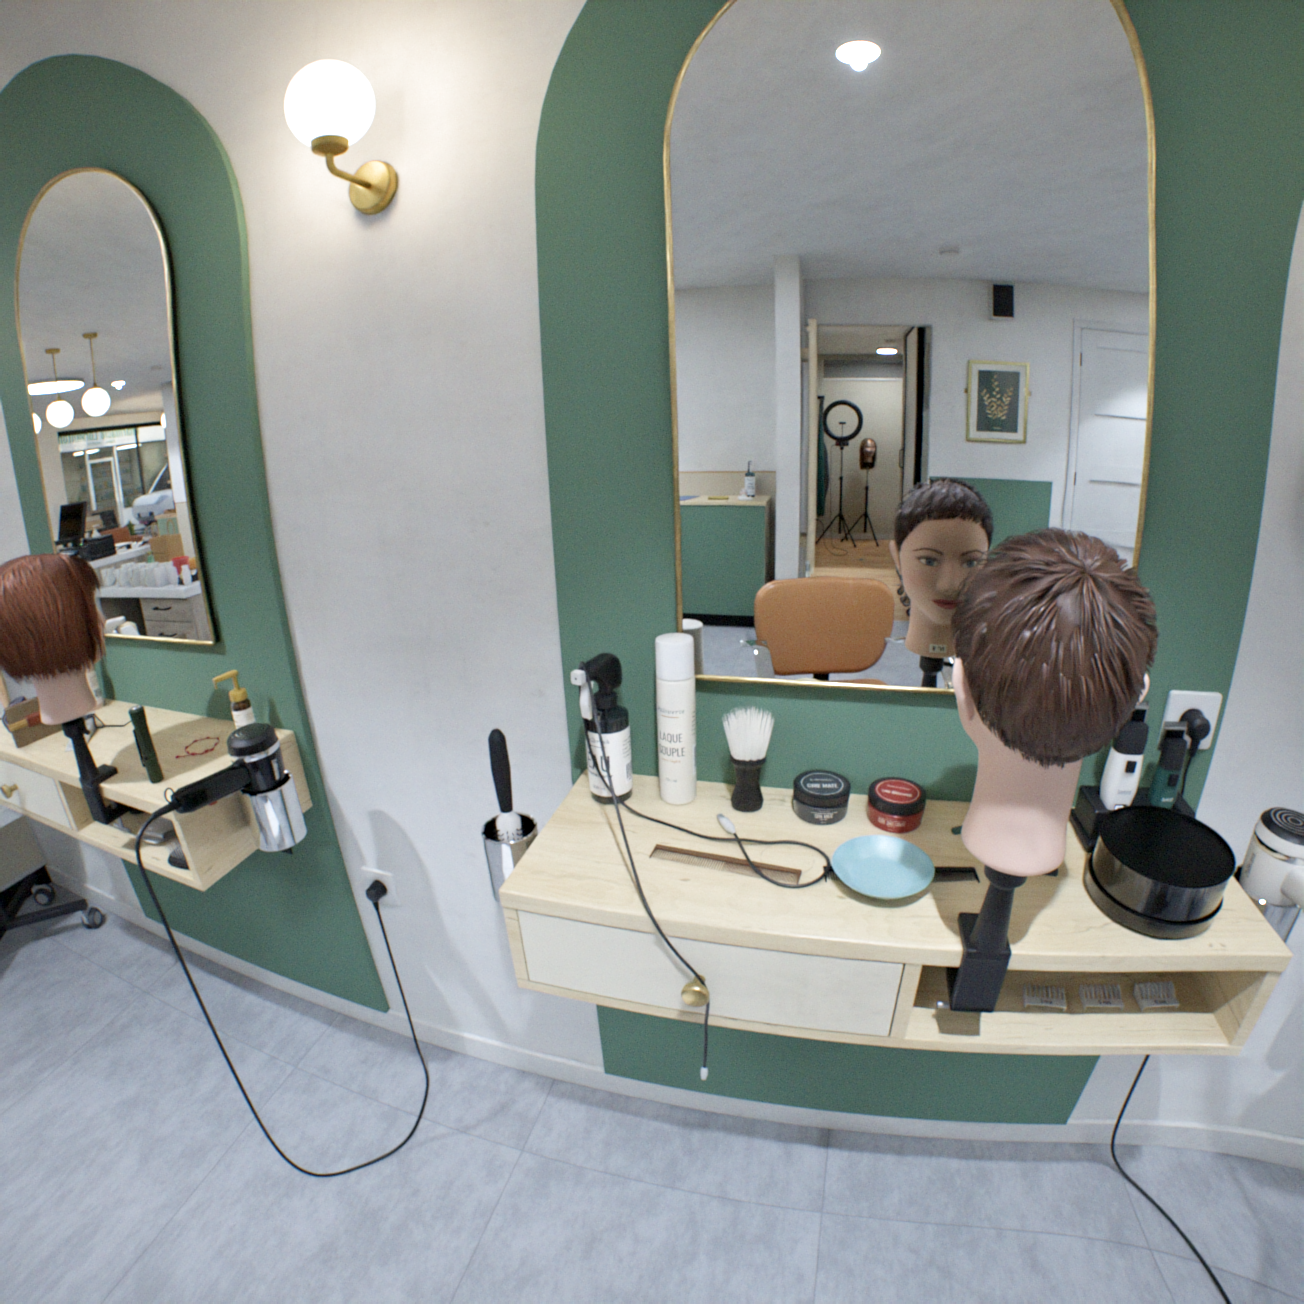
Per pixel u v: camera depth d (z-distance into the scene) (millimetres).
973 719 532
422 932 1269
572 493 879
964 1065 1017
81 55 844
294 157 836
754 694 902
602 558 897
